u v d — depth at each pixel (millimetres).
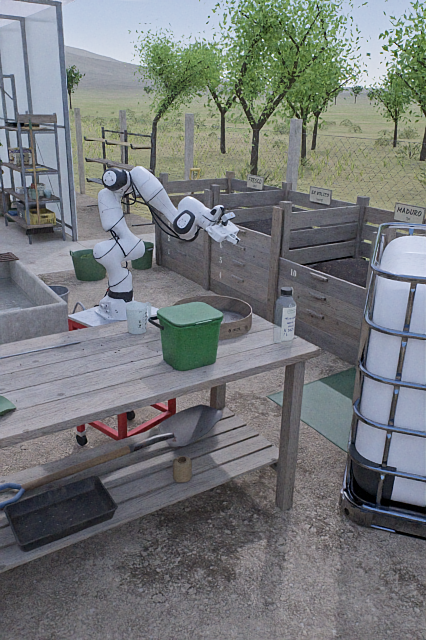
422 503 2369
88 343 2280
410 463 2305
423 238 2744
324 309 4166
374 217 4799
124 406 1833
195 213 2471
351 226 4898
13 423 1705
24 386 1927
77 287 5544
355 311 3897
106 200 2579
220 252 5253
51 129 6916
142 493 2274
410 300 2051
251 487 2701
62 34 6470
